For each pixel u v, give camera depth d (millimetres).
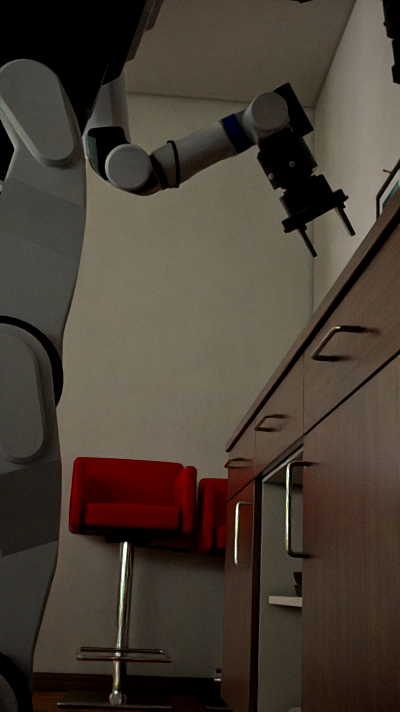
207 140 1447
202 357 3789
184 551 3270
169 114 4098
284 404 1784
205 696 3287
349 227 1502
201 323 3830
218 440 3695
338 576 1231
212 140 1448
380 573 1025
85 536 3539
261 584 2093
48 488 893
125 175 1404
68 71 1110
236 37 3664
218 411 3729
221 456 3678
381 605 1013
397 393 1002
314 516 1420
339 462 1268
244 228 3973
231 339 3823
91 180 3970
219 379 3768
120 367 3744
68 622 3444
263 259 3939
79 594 3476
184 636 3468
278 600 1942
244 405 3747
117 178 1403
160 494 3526
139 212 3948
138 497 3504
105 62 1053
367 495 1104
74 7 1041
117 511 3107
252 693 2035
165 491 3535
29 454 875
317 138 4041
